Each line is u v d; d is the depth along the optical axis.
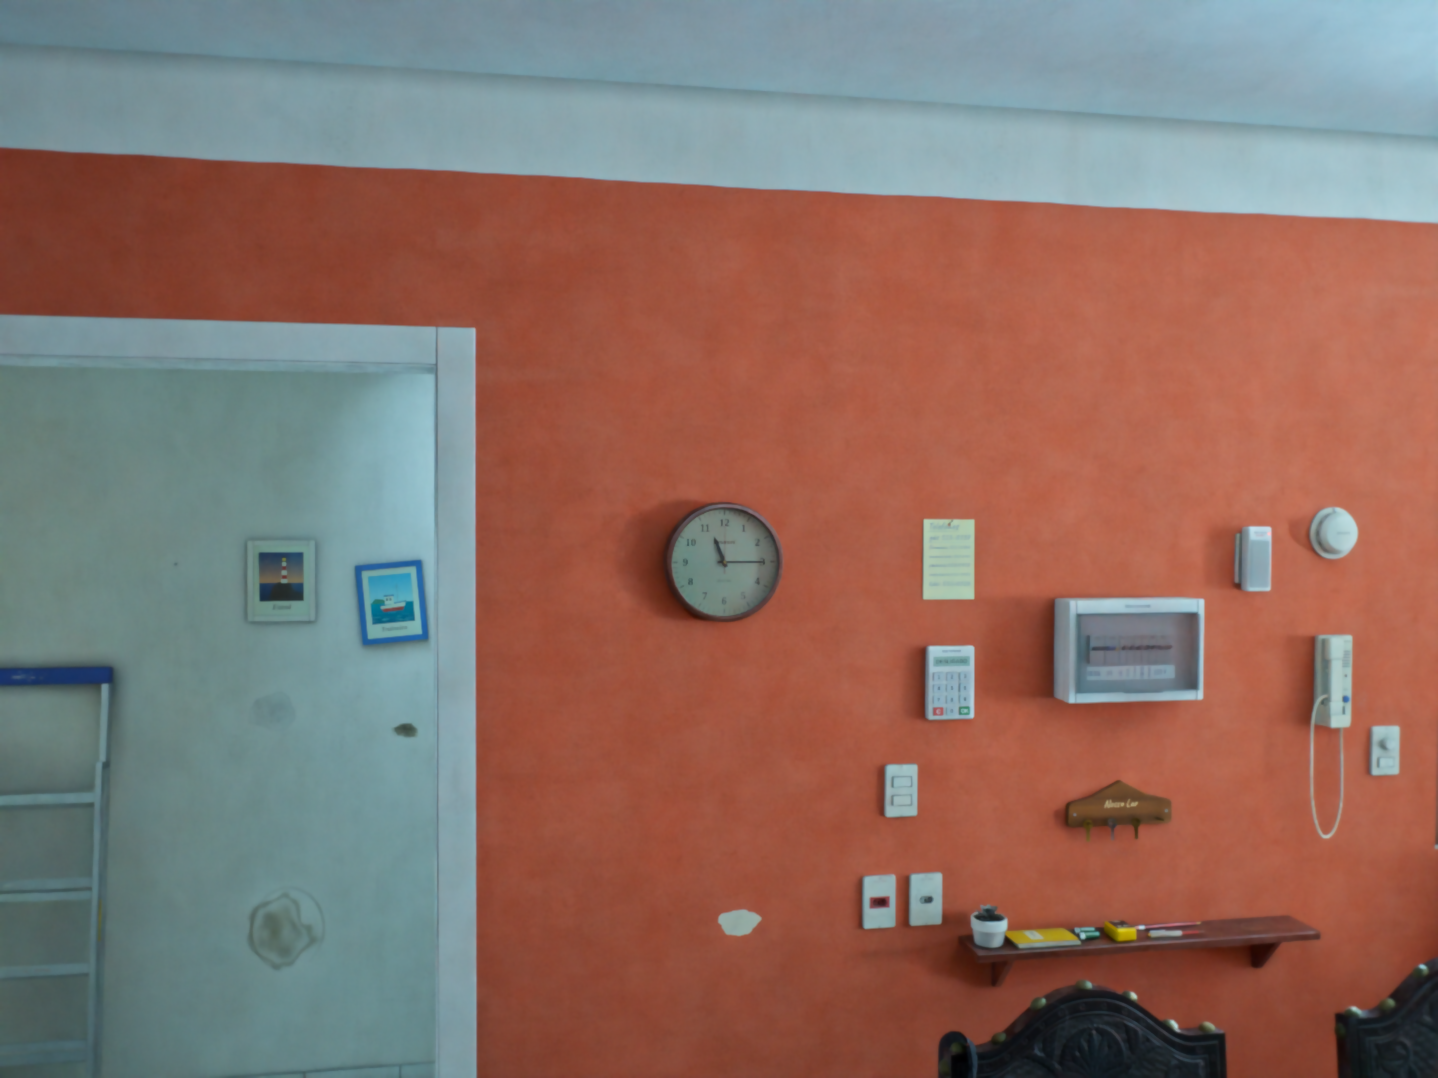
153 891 3.650
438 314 2.499
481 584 2.526
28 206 2.358
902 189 2.666
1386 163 2.875
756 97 2.604
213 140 2.413
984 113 2.695
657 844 2.603
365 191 2.468
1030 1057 1.730
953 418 2.700
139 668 3.629
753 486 2.623
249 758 3.690
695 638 2.608
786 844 2.654
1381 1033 1.841
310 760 3.722
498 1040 2.553
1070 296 2.742
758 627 2.632
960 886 2.727
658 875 2.605
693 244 2.589
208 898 3.678
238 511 3.669
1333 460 2.868
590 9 2.185
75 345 2.370
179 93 2.400
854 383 2.658
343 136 2.457
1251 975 2.860
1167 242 2.781
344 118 2.456
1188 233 2.790
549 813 2.561
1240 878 2.850
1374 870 2.912
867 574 2.673
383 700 3.756
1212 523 2.817
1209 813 2.832
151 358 2.395
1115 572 2.776
